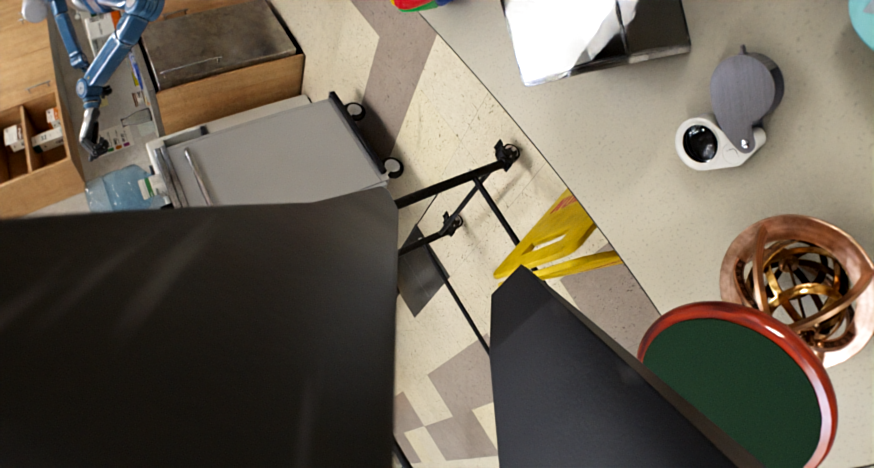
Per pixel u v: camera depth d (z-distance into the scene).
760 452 0.145
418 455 3.688
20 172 2.251
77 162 2.285
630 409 0.056
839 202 0.195
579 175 0.352
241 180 1.741
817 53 0.178
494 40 0.368
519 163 1.454
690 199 0.278
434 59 1.595
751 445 0.148
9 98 2.132
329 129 1.972
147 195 1.675
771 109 0.210
